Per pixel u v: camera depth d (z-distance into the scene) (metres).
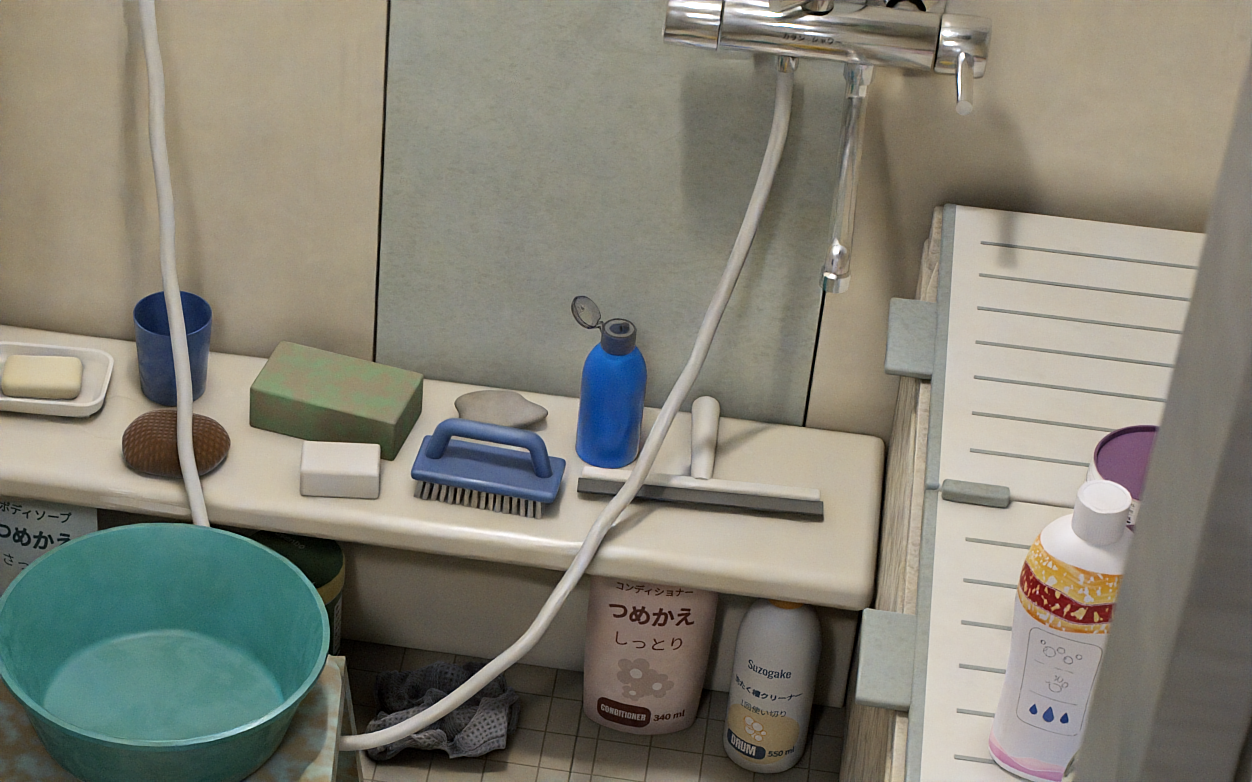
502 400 2.897
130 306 2.990
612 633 2.977
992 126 2.691
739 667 2.945
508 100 2.767
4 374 2.916
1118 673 0.970
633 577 2.793
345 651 3.128
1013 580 2.346
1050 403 2.509
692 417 2.903
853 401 2.898
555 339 2.919
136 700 2.694
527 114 2.772
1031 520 2.399
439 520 2.809
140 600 2.746
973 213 2.710
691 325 2.880
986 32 2.552
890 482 2.781
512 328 2.921
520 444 2.787
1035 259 2.659
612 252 2.846
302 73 2.790
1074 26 2.617
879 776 2.324
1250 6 2.575
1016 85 2.661
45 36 2.818
